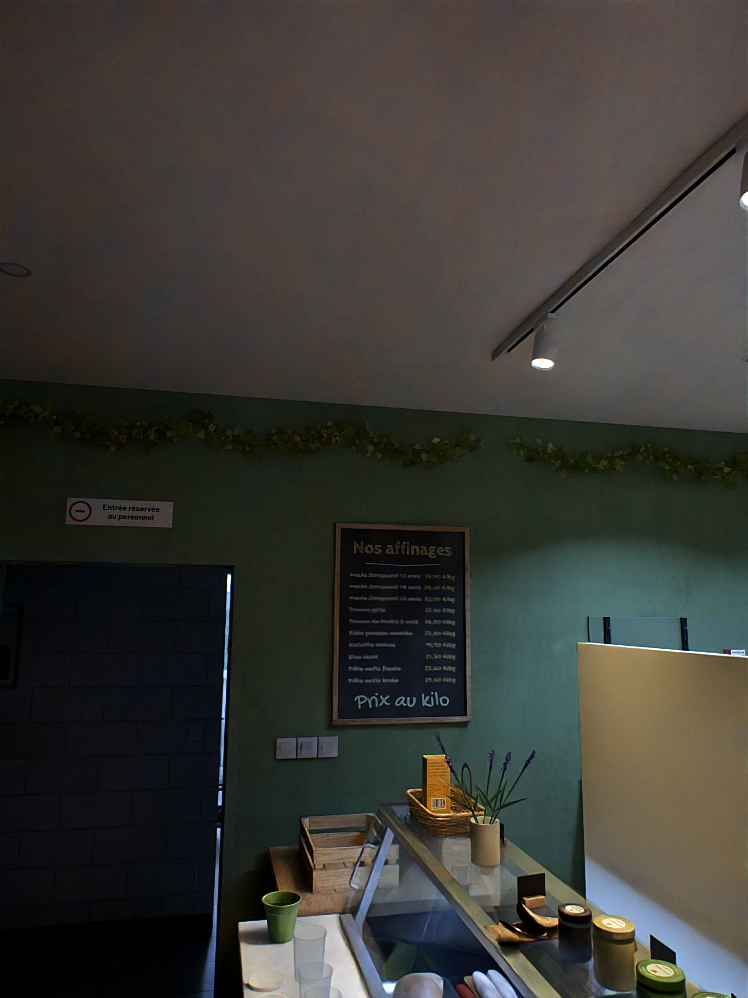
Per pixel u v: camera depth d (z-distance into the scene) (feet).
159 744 13.974
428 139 4.645
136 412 9.870
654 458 11.351
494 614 10.557
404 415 10.731
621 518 11.264
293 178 5.076
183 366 8.999
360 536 10.262
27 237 5.915
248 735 9.537
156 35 3.826
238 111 4.401
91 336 8.041
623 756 6.607
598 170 4.952
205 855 13.848
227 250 6.097
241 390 9.954
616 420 11.310
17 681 13.553
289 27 3.765
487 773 10.166
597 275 6.257
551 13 3.662
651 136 4.596
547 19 3.699
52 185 5.187
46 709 13.633
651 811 6.148
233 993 9.019
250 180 5.104
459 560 10.534
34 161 4.911
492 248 6.023
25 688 13.610
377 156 4.823
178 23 3.746
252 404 10.246
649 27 3.744
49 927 13.056
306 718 9.735
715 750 5.389
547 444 11.180
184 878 13.704
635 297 6.926
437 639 10.276
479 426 10.973
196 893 13.710
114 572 14.284
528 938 4.396
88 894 13.307
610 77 4.094
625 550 11.193
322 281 6.652
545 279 6.571
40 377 9.477
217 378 9.450
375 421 10.615
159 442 9.686
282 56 3.962
